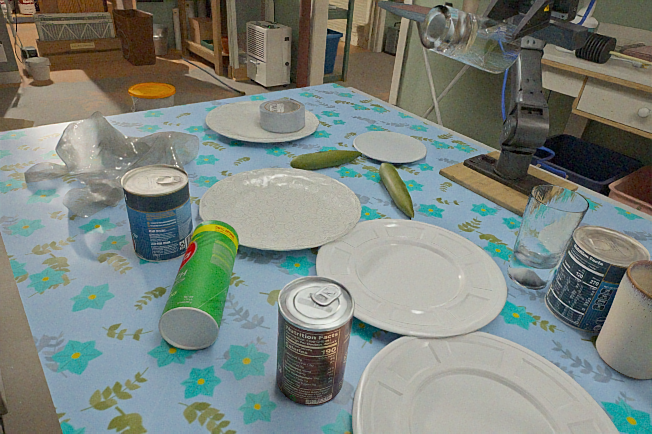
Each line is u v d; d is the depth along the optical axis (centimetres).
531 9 64.2
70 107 322.8
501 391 49.9
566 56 166.7
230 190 81.2
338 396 48.6
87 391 46.9
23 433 121.9
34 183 80.9
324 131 112.3
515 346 54.0
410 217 79.5
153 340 53.1
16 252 64.6
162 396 47.0
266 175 86.5
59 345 51.5
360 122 119.6
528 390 49.5
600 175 210.7
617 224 84.4
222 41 411.8
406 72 305.7
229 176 84.2
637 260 55.4
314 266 67.1
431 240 72.3
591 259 55.5
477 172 96.2
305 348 42.7
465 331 54.6
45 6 409.3
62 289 59.1
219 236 60.7
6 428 122.7
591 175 213.9
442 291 62.7
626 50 175.0
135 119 109.5
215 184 81.3
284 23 402.7
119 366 49.7
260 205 78.6
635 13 194.8
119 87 367.6
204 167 91.1
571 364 54.9
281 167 93.7
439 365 51.4
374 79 446.4
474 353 53.3
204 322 50.4
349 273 63.9
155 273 63.1
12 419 125.0
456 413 47.1
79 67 405.4
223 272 56.3
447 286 63.7
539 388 49.8
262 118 106.9
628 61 161.6
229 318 57.0
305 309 43.6
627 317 50.8
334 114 123.3
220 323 52.1
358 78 445.0
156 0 454.6
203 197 77.1
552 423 46.7
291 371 45.2
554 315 61.8
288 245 67.0
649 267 53.6
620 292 51.9
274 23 385.9
